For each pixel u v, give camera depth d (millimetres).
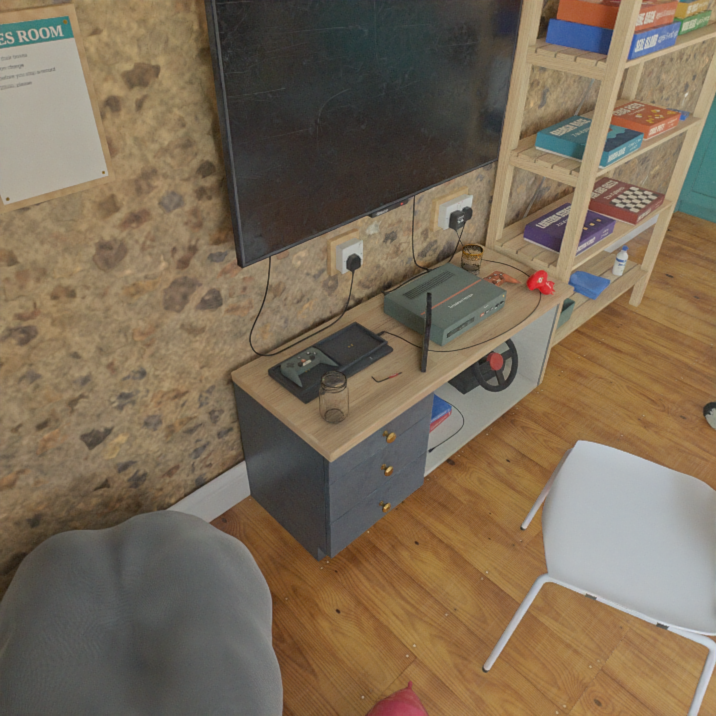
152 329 1580
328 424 1633
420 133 1733
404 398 1716
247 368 1807
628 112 2389
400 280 2255
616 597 1368
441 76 1685
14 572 1634
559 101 2452
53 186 1226
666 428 2426
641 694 1649
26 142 1155
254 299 1786
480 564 1947
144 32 1235
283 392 1728
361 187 1667
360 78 1488
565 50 1958
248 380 1766
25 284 1296
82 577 1401
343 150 1558
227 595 1446
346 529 1841
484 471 2243
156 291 1539
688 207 3894
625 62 1838
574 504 1565
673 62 3020
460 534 2032
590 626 1793
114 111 1264
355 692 1643
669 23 1963
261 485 2022
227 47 1214
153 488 1855
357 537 1920
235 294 1719
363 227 1974
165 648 1390
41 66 1115
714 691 1657
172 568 1421
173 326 1626
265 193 1448
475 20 1676
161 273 1522
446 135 1818
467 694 1643
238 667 1373
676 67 3077
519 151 2203
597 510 1558
